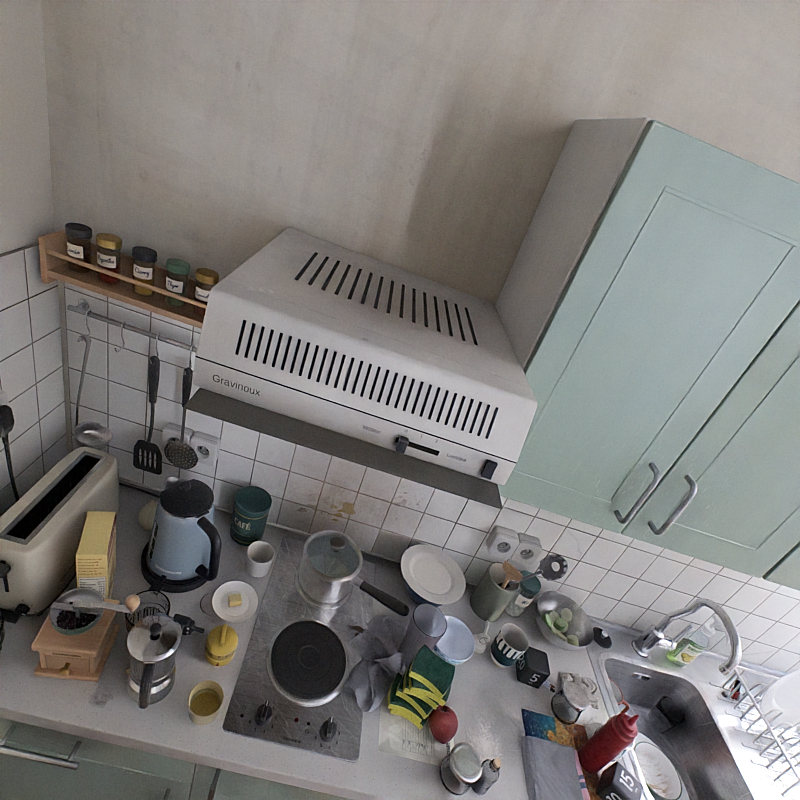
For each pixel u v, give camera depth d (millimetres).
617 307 687
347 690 1055
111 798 1043
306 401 634
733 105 830
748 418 763
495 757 1050
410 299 840
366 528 1366
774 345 702
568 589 1442
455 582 1300
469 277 1003
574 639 1328
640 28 786
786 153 861
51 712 852
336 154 903
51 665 890
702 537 893
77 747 909
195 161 924
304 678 1034
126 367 1150
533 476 845
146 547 1157
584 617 1393
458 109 856
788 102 824
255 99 867
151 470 1237
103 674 927
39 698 862
